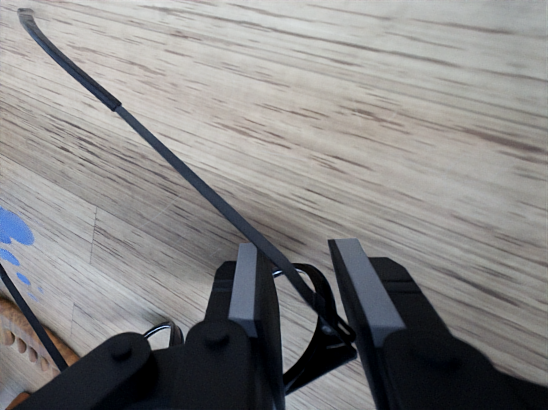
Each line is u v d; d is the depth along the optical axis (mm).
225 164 108
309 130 91
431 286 90
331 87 84
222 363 57
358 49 78
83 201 155
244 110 98
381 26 75
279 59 88
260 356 65
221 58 96
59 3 119
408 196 84
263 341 66
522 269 78
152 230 138
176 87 107
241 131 101
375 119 82
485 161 74
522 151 70
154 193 130
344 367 114
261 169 102
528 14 63
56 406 57
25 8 123
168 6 98
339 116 86
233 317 68
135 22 106
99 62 119
